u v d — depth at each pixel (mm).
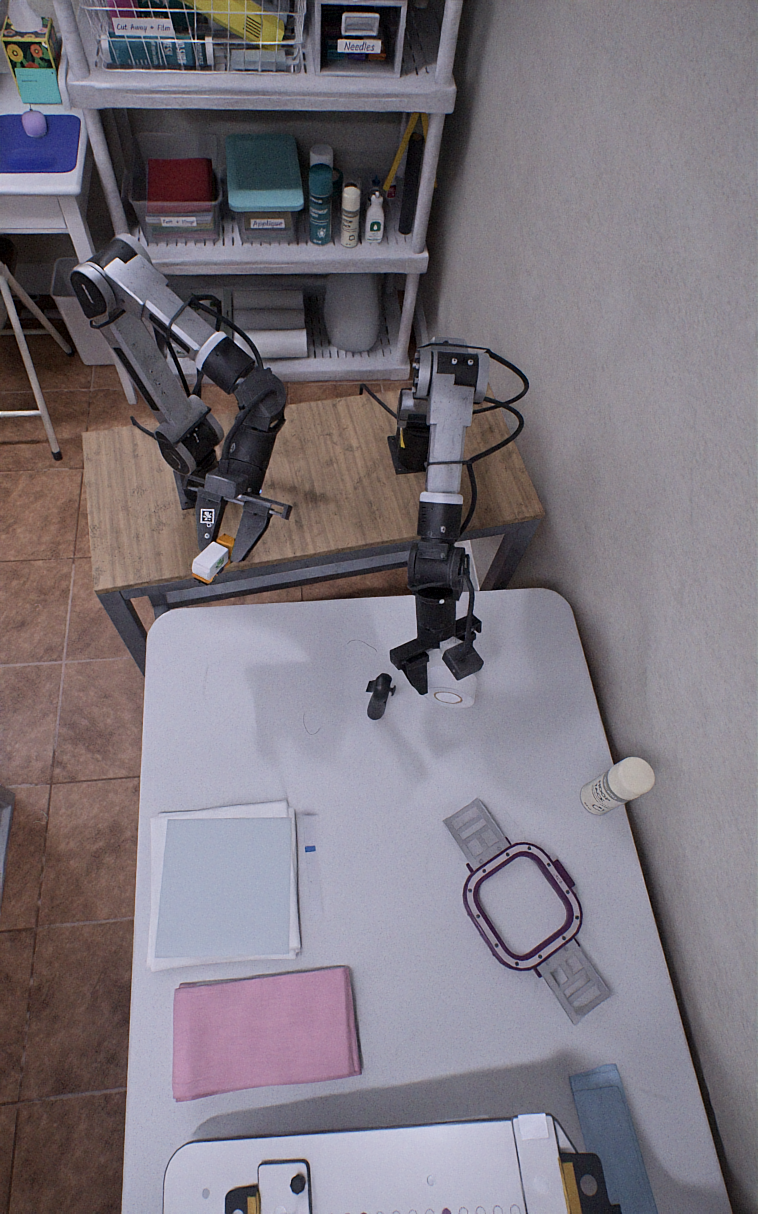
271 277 2547
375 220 1968
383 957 938
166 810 1007
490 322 1696
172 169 1997
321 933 946
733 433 813
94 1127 1427
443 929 958
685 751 954
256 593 1896
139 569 1154
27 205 1690
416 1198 705
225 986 891
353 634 1155
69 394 2312
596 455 1169
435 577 911
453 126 1919
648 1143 861
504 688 1127
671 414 939
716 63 804
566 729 1102
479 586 1933
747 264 772
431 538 907
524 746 1085
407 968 933
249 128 2102
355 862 991
